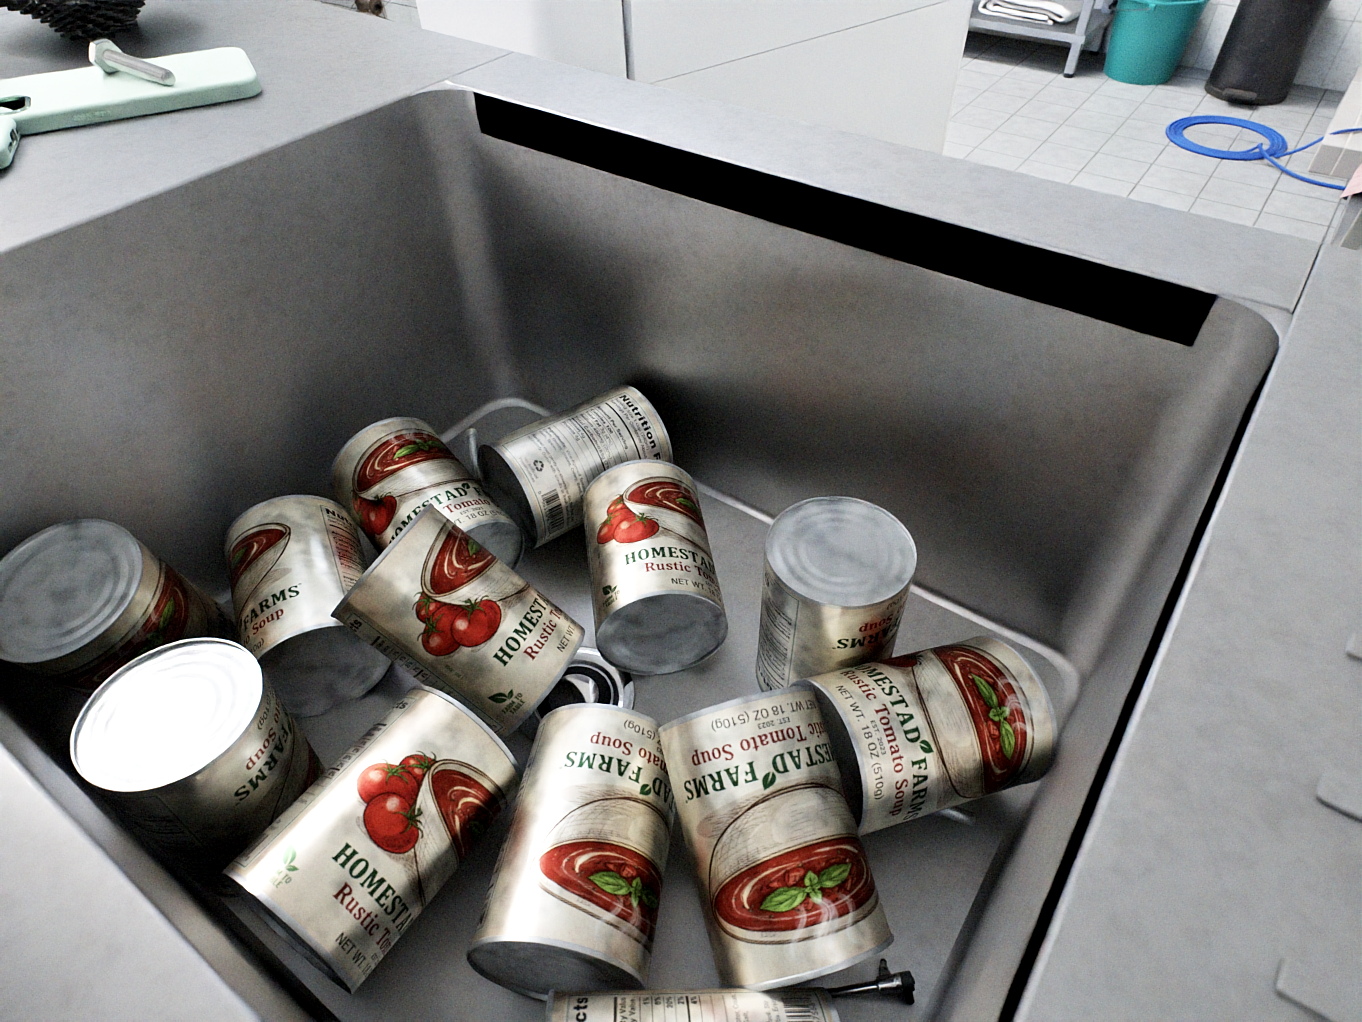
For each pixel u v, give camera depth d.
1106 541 0.465
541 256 0.604
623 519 0.520
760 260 0.492
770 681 0.501
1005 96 2.949
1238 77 2.812
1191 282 0.366
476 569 0.456
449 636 0.441
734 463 0.613
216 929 0.321
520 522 0.587
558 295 0.618
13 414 0.434
